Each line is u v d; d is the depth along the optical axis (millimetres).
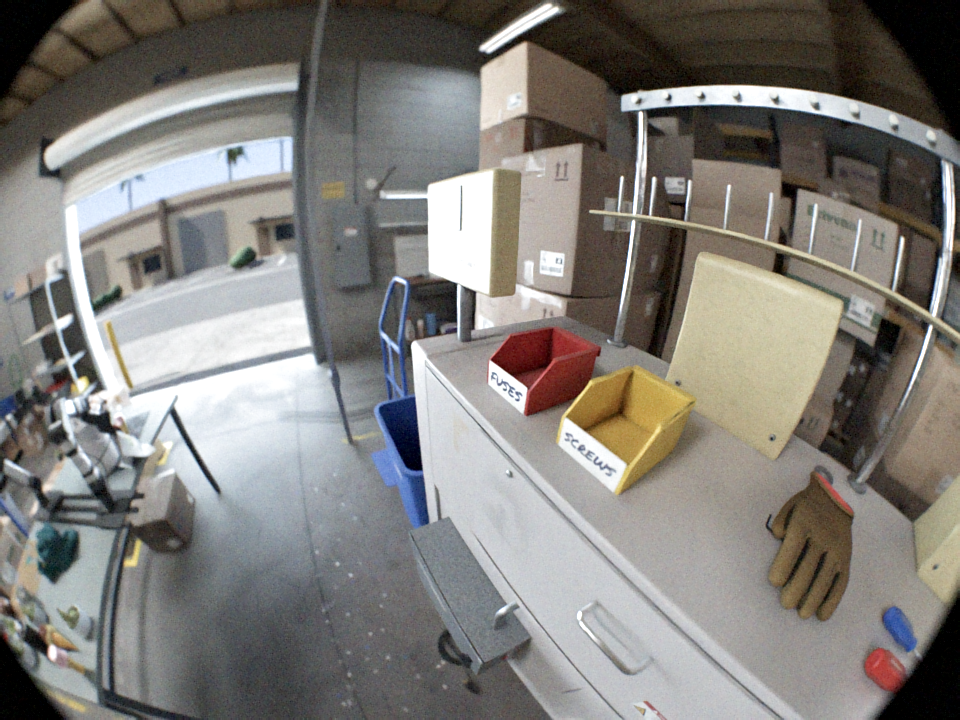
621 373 347
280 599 1040
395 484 1850
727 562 174
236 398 2614
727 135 2214
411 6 1765
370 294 3407
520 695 738
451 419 494
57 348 1312
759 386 291
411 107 2587
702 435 341
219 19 916
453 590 522
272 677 658
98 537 395
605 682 221
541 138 1123
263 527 1411
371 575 1269
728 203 292
